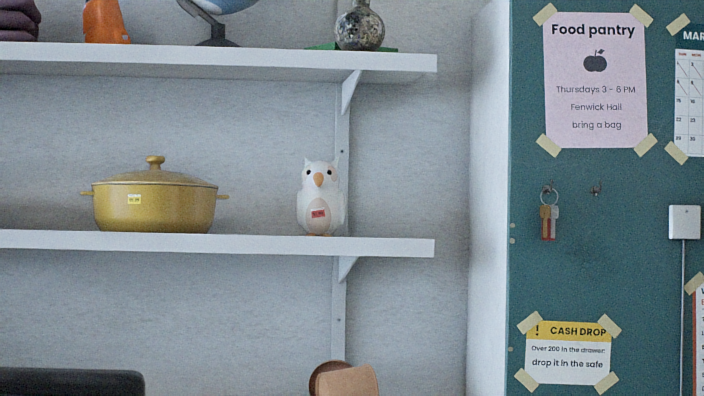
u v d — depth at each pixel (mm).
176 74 2826
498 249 2663
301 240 2602
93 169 2872
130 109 2885
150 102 2889
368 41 2657
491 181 2733
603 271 2599
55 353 2847
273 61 2611
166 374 2868
